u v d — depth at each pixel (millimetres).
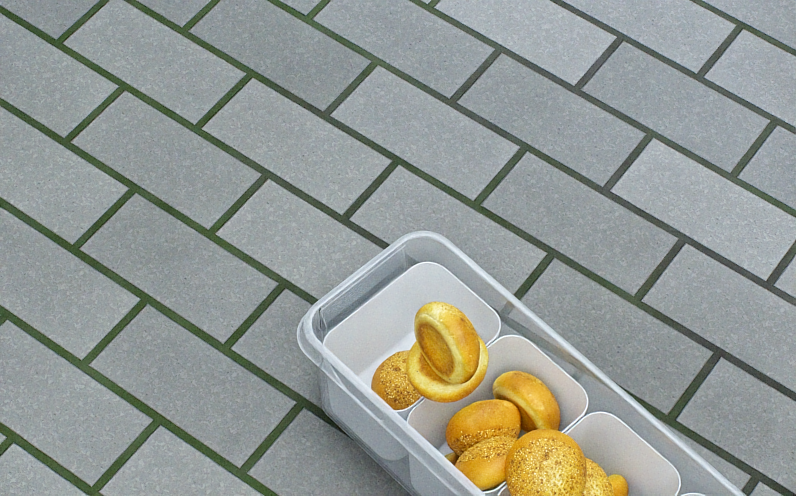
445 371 1669
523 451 1652
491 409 1726
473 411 1726
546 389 1746
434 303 1662
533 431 1669
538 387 1740
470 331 1646
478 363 1656
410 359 1709
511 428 1737
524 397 1733
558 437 1659
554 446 1650
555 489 1638
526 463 1646
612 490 1691
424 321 1661
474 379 1694
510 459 1659
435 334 1658
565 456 1646
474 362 1646
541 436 1659
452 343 1640
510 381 1747
